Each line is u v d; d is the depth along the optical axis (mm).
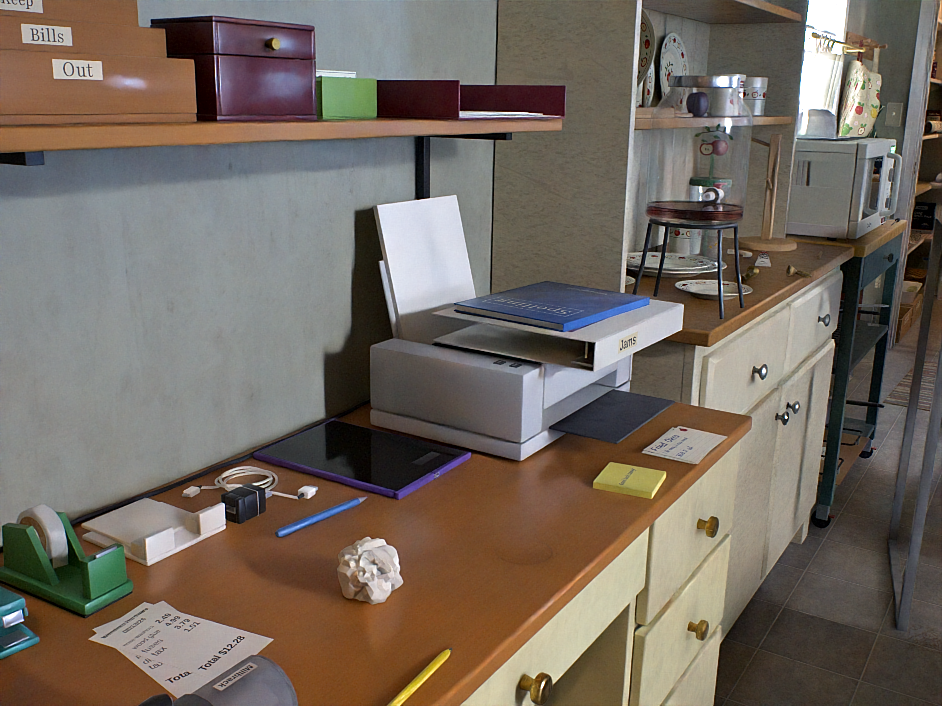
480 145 1699
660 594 1240
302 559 996
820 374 2446
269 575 961
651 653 1247
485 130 1310
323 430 1354
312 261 1365
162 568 970
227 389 1261
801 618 2313
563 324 1246
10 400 994
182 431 1205
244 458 1260
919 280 5748
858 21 4213
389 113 1268
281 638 849
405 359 1332
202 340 1210
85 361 1065
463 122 1260
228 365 1255
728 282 1901
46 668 796
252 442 1317
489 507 1132
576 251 1690
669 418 1463
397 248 1431
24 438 1014
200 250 1184
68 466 1067
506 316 1307
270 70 1010
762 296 1854
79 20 895
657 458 1298
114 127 806
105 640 838
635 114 1667
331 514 1096
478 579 961
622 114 1589
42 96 790
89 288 1055
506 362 1286
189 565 978
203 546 1020
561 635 975
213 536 1043
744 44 2530
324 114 1124
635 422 1339
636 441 1361
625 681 1230
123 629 856
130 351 1116
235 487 1152
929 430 2128
